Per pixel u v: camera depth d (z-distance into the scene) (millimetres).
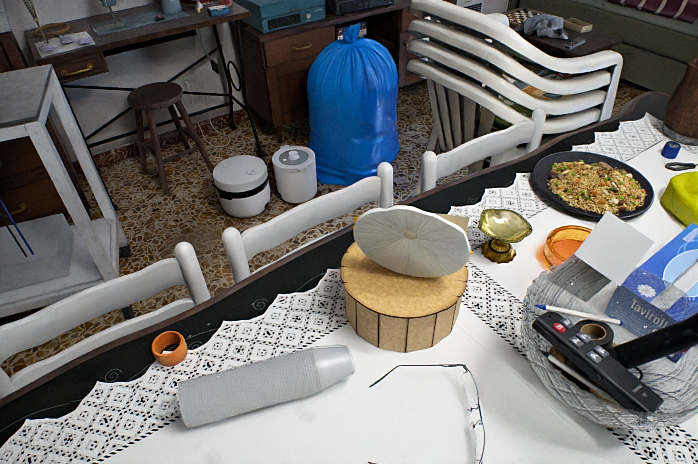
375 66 2123
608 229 650
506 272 822
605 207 915
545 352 630
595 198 929
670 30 2762
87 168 1738
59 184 1376
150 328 750
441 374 676
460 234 586
